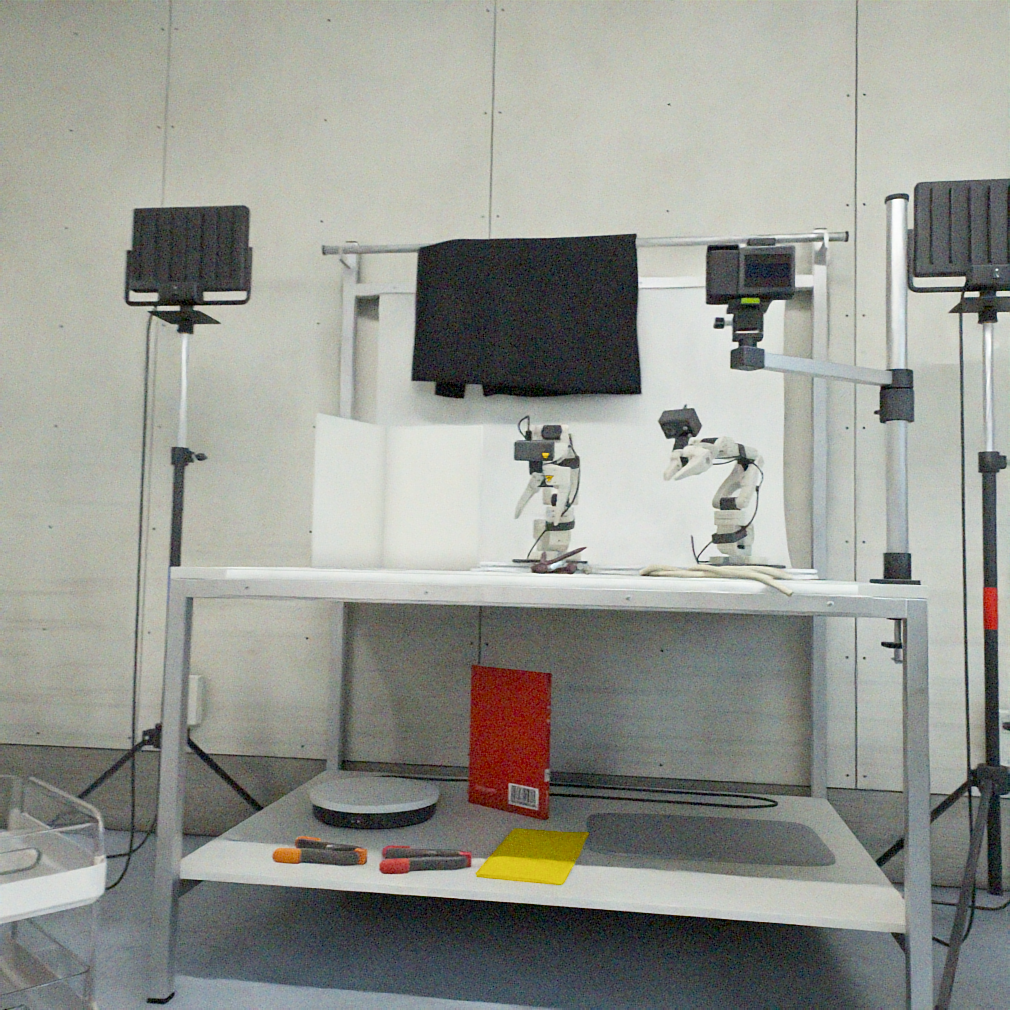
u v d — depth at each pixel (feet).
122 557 8.644
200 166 8.800
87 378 8.815
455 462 6.667
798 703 7.722
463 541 6.613
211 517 8.549
